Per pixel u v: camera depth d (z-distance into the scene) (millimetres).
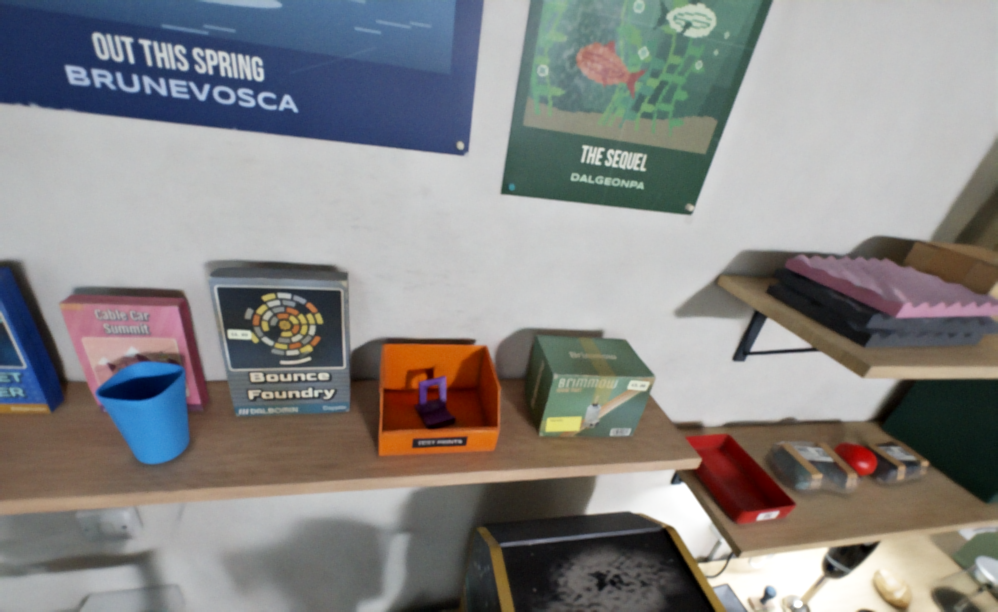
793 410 895
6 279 436
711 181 593
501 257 587
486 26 450
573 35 469
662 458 582
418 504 809
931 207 694
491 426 559
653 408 680
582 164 542
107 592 758
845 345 498
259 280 459
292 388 536
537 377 600
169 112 432
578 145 529
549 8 452
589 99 505
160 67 413
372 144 483
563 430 585
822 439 881
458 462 525
